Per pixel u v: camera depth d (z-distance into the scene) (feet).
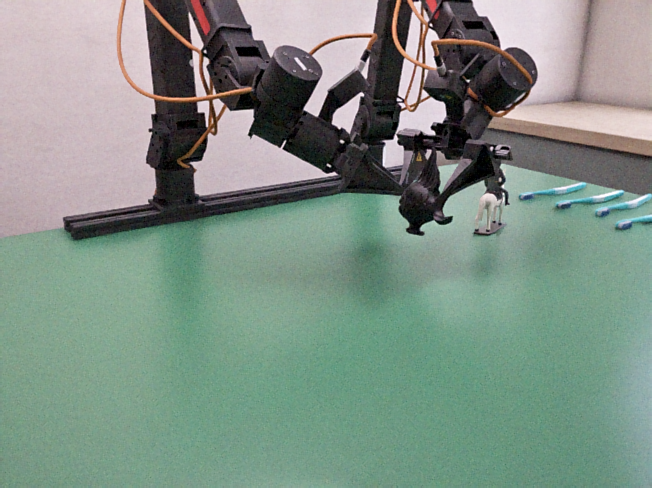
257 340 2.021
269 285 2.448
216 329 2.088
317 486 1.388
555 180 4.268
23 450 1.482
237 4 2.622
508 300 2.363
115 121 4.358
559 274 2.626
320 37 5.168
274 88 2.318
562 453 1.515
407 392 1.753
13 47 3.850
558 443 1.552
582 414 1.671
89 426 1.575
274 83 2.308
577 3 7.104
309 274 2.565
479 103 2.731
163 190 3.144
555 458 1.497
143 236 2.971
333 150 2.464
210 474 1.418
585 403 1.721
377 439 1.551
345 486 1.390
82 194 4.368
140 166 4.562
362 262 2.708
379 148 3.889
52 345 1.961
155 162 3.071
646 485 1.415
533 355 1.968
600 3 7.177
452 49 2.817
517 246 2.953
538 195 3.871
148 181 4.633
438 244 2.955
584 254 2.868
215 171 4.945
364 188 2.438
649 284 2.544
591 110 6.716
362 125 3.767
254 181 5.192
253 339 2.027
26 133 4.037
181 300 2.298
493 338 2.070
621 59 7.100
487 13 6.272
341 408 1.673
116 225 3.010
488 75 2.631
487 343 2.037
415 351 1.976
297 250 2.834
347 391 1.751
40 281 2.436
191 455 1.478
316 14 5.081
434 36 5.931
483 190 3.960
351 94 2.418
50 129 4.117
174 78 2.931
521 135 6.015
